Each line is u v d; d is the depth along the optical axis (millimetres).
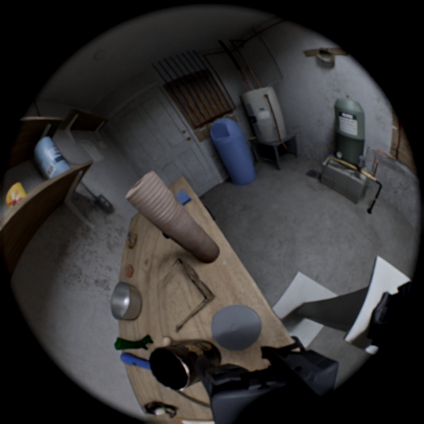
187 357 96
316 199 1075
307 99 759
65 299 137
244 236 1306
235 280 245
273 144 1419
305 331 435
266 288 854
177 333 203
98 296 285
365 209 585
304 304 542
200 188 2180
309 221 995
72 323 103
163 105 1186
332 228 797
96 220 508
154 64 662
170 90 1053
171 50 483
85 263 317
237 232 1386
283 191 1410
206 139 1710
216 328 174
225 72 1042
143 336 215
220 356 133
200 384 86
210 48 643
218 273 275
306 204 1121
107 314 263
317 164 1346
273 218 1257
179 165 1815
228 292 233
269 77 892
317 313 262
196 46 530
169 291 299
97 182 642
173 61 698
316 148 1252
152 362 88
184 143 1643
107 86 535
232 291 231
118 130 1122
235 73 1074
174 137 1541
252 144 1866
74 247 295
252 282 224
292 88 793
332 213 869
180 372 95
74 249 291
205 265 307
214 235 359
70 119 280
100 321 212
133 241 560
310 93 639
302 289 675
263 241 1155
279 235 1100
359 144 394
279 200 1360
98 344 128
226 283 250
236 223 1477
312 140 1224
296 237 987
